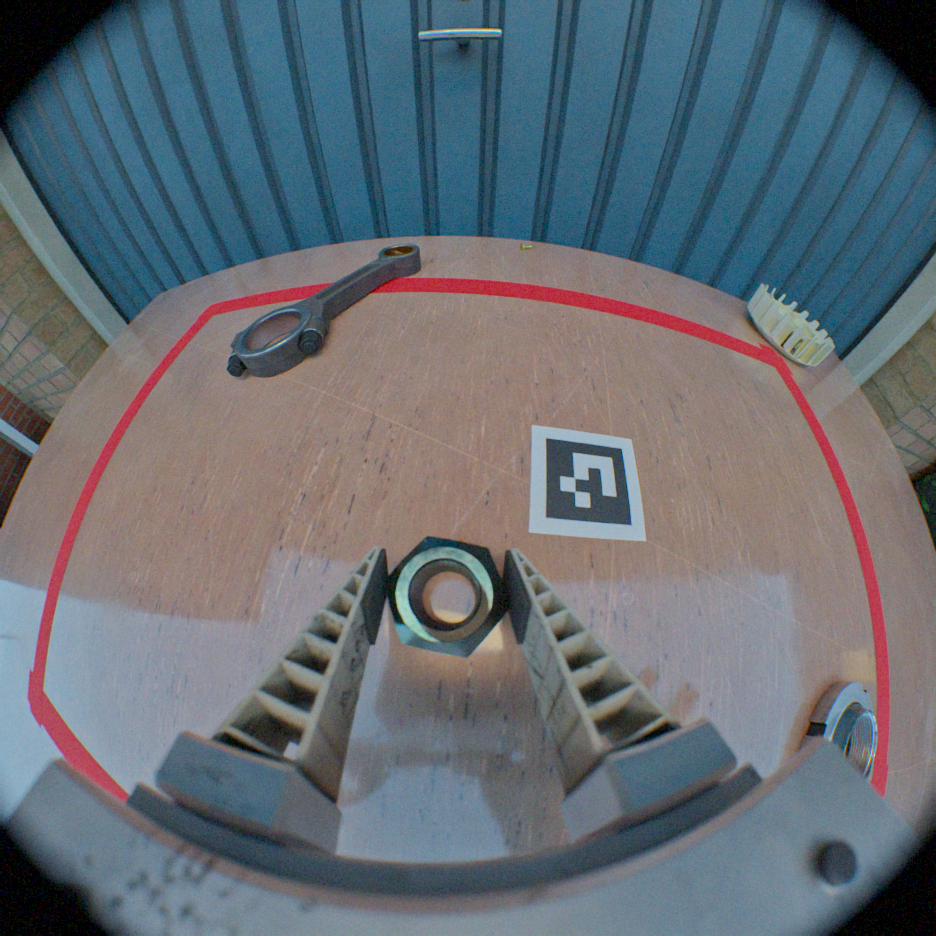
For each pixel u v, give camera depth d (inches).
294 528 4.99
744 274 13.56
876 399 12.27
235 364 6.49
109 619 3.46
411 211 14.38
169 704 2.94
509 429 6.13
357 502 5.29
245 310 9.34
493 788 2.94
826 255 8.90
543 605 3.22
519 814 2.67
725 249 12.87
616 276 10.56
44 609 2.86
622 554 4.83
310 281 10.11
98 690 2.50
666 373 7.31
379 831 2.43
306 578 4.55
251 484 5.42
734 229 11.11
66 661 2.47
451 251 11.12
